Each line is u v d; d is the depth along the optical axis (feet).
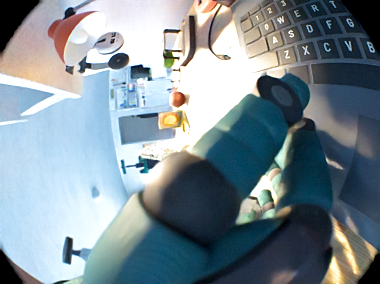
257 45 0.261
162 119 1.450
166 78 10.237
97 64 0.918
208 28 0.555
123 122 15.722
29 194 1.187
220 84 0.630
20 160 1.018
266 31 0.200
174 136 17.509
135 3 0.490
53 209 2.162
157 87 10.562
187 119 1.362
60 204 2.663
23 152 1.173
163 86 10.707
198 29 0.680
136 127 16.515
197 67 0.876
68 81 0.711
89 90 5.866
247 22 0.240
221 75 0.598
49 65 0.346
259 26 0.213
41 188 1.836
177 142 1.873
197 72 0.897
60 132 3.325
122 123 15.567
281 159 0.200
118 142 11.569
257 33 0.234
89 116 6.247
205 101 0.840
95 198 5.650
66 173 3.569
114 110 10.375
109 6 0.391
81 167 4.984
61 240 1.871
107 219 6.526
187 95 1.255
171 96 1.227
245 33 0.282
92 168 6.275
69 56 0.384
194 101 1.055
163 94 10.923
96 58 1.306
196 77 0.937
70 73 0.697
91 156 6.354
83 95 5.179
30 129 1.482
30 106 0.496
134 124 16.316
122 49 1.353
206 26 0.566
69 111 3.942
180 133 1.854
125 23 0.771
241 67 0.435
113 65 0.963
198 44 0.756
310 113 0.187
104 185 7.632
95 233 4.446
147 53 1.707
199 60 0.812
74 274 1.378
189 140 1.428
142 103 11.339
